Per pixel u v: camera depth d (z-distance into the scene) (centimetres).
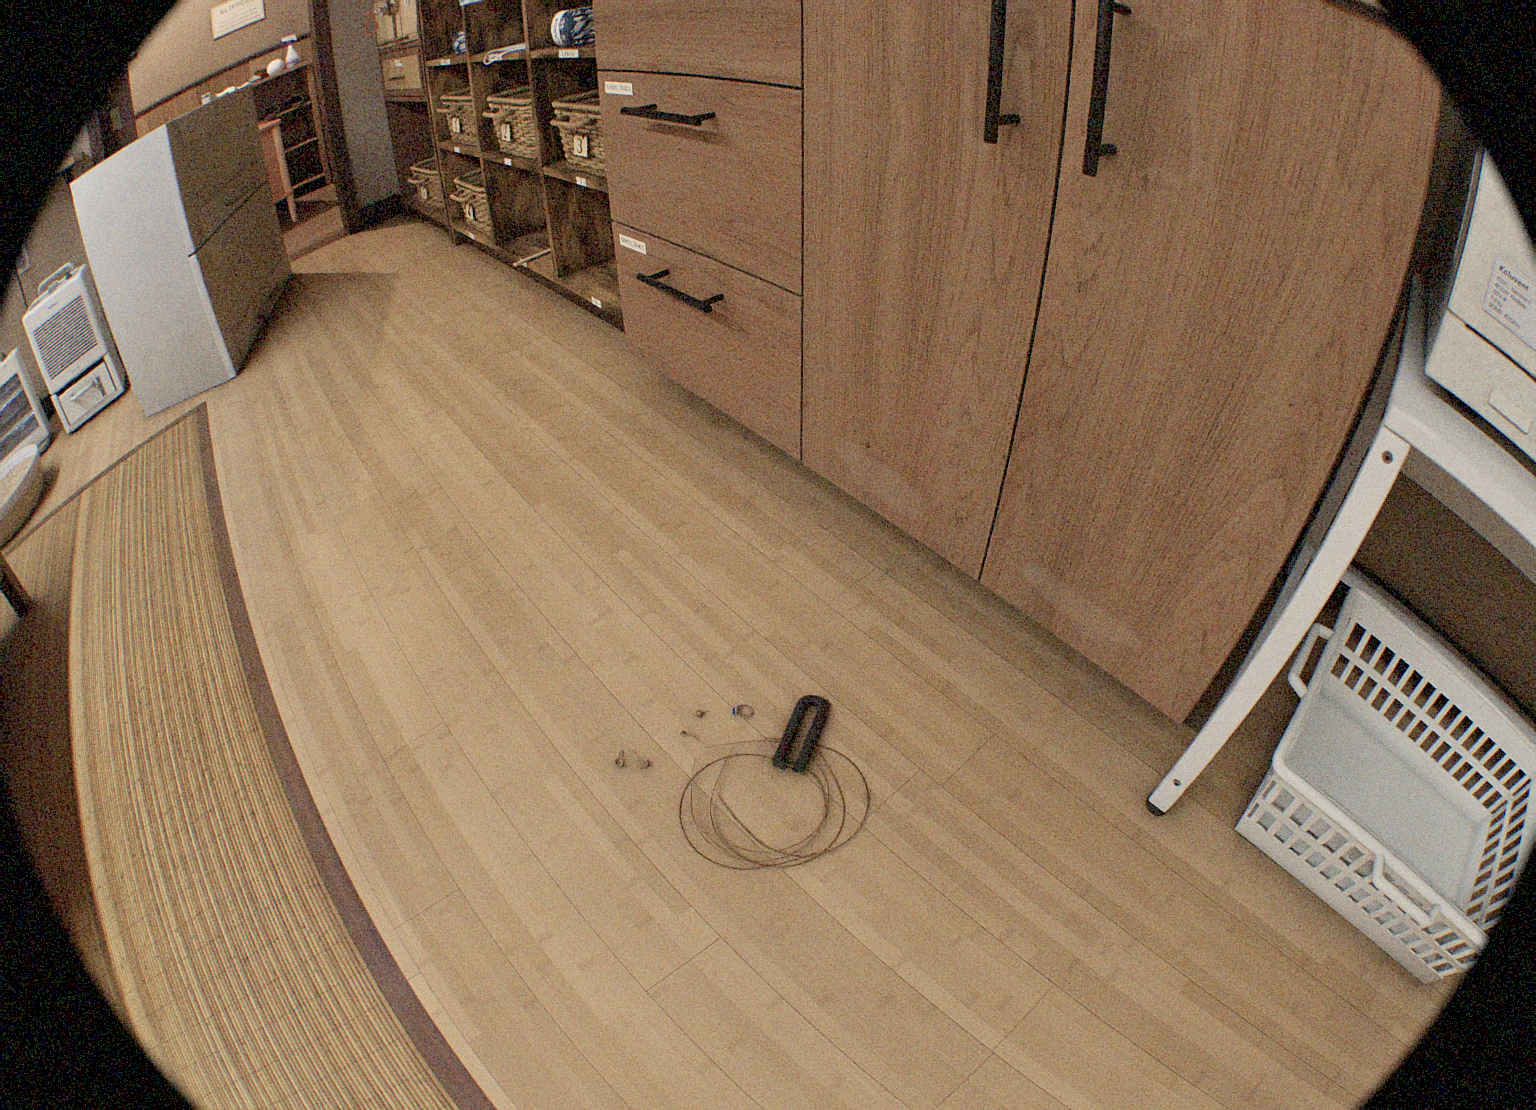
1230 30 34.0
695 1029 58.8
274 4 223.7
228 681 85.7
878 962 63.7
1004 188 58.5
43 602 94.7
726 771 79.8
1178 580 65.0
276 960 58.0
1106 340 59.1
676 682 88.4
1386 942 52.6
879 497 95.5
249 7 212.9
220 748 77.5
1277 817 62.7
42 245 123.1
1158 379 56.8
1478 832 59.0
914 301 74.2
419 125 209.2
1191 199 45.6
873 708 85.5
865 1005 60.5
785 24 64.2
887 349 80.9
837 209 75.0
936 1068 55.1
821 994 61.5
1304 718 61.9
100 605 95.0
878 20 56.4
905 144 63.5
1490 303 28.0
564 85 126.0
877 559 102.5
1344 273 38.2
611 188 105.4
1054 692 86.1
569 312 157.7
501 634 93.5
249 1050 48.6
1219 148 41.1
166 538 108.1
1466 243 27.8
